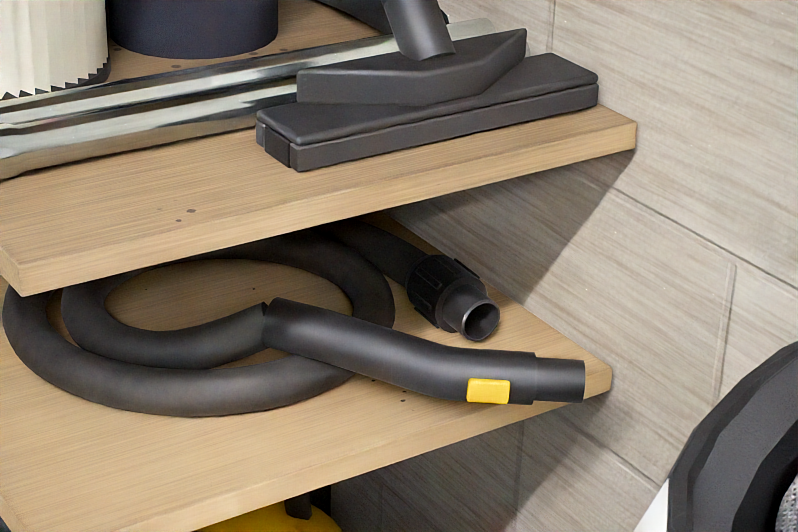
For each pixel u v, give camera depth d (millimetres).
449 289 1306
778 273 1115
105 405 1207
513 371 1158
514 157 1139
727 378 1185
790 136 1076
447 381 1157
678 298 1212
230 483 1127
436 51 1137
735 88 1110
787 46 1060
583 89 1199
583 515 1383
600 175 1258
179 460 1151
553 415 1388
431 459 1586
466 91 1145
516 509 1473
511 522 1485
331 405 1223
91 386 1197
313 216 1061
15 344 1251
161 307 1356
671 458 1262
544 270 1351
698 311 1196
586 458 1361
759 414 604
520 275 1383
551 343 1319
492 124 1163
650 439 1280
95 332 1252
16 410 1204
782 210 1098
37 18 1165
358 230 1424
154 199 1045
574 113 1204
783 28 1060
